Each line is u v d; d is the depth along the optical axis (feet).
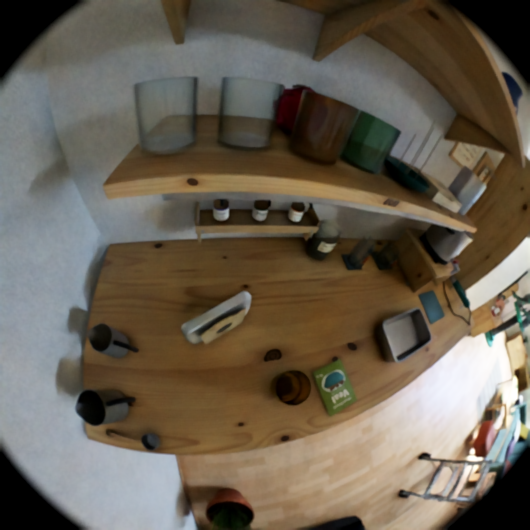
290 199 0.663
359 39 0.542
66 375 0.781
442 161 1.435
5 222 0.356
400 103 0.951
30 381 0.389
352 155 0.929
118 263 1.650
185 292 1.639
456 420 2.911
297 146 0.793
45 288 0.764
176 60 0.623
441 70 0.373
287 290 1.847
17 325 0.427
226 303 1.246
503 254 1.507
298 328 1.634
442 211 0.870
